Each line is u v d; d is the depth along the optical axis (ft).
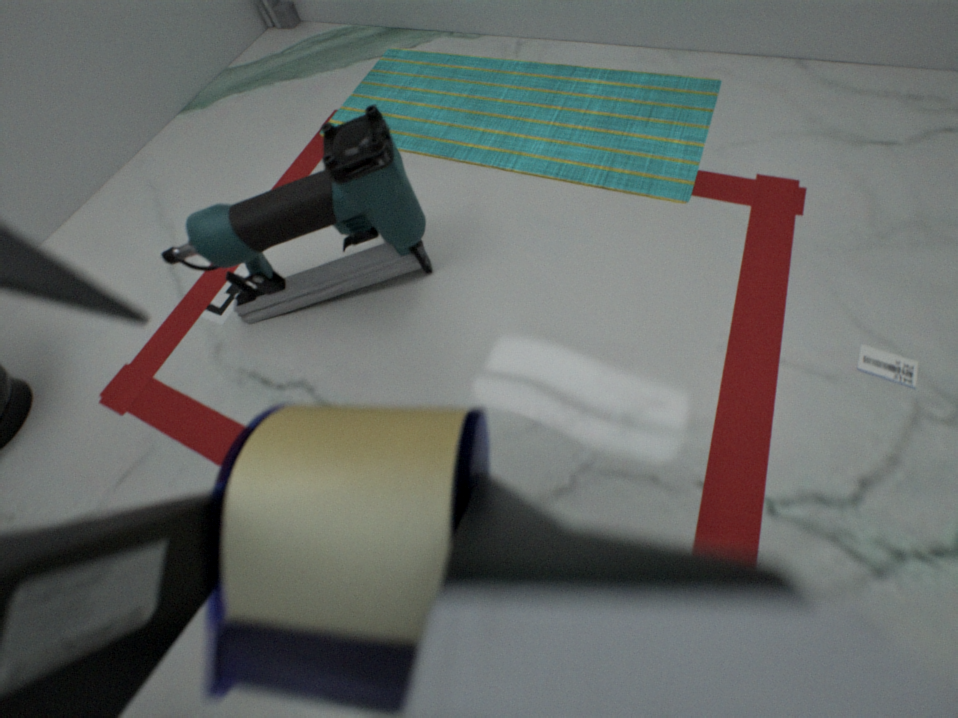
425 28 1.889
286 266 1.331
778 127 1.292
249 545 0.245
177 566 0.224
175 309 1.315
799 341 0.969
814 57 1.405
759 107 1.345
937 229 1.049
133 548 0.199
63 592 0.167
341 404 1.071
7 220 1.471
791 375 0.935
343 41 1.963
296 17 2.093
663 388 0.965
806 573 0.766
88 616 0.176
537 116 1.482
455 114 1.560
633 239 1.176
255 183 1.557
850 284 1.015
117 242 1.517
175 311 1.311
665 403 0.948
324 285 1.154
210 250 0.903
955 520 0.769
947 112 1.219
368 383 1.088
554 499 0.889
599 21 1.574
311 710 0.781
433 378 1.067
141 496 1.036
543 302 1.123
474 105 1.568
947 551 0.750
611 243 1.181
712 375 0.962
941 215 1.066
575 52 1.640
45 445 1.150
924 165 1.145
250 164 1.617
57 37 1.438
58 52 1.452
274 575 0.243
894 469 0.821
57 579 0.165
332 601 0.237
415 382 1.069
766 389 0.928
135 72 1.680
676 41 1.529
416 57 1.788
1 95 1.360
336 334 1.177
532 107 1.510
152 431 1.119
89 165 1.639
